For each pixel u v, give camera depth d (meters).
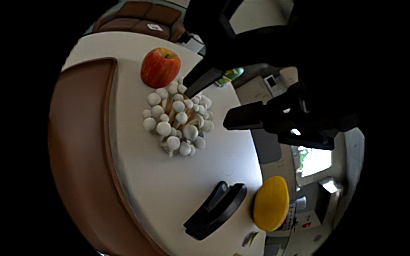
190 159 0.173
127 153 0.106
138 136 0.124
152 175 0.120
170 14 0.644
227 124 0.088
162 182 0.126
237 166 0.263
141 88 0.144
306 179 1.460
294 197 1.282
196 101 0.122
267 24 0.945
